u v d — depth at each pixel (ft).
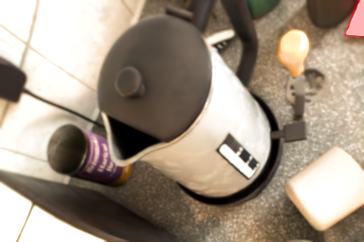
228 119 0.943
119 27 1.715
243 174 1.242
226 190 1.319
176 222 1.611
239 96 0.994
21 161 1.590
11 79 1.287
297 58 0.972
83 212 1.234
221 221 1.523
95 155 1.439
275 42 1.484
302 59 0.987
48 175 1.761
